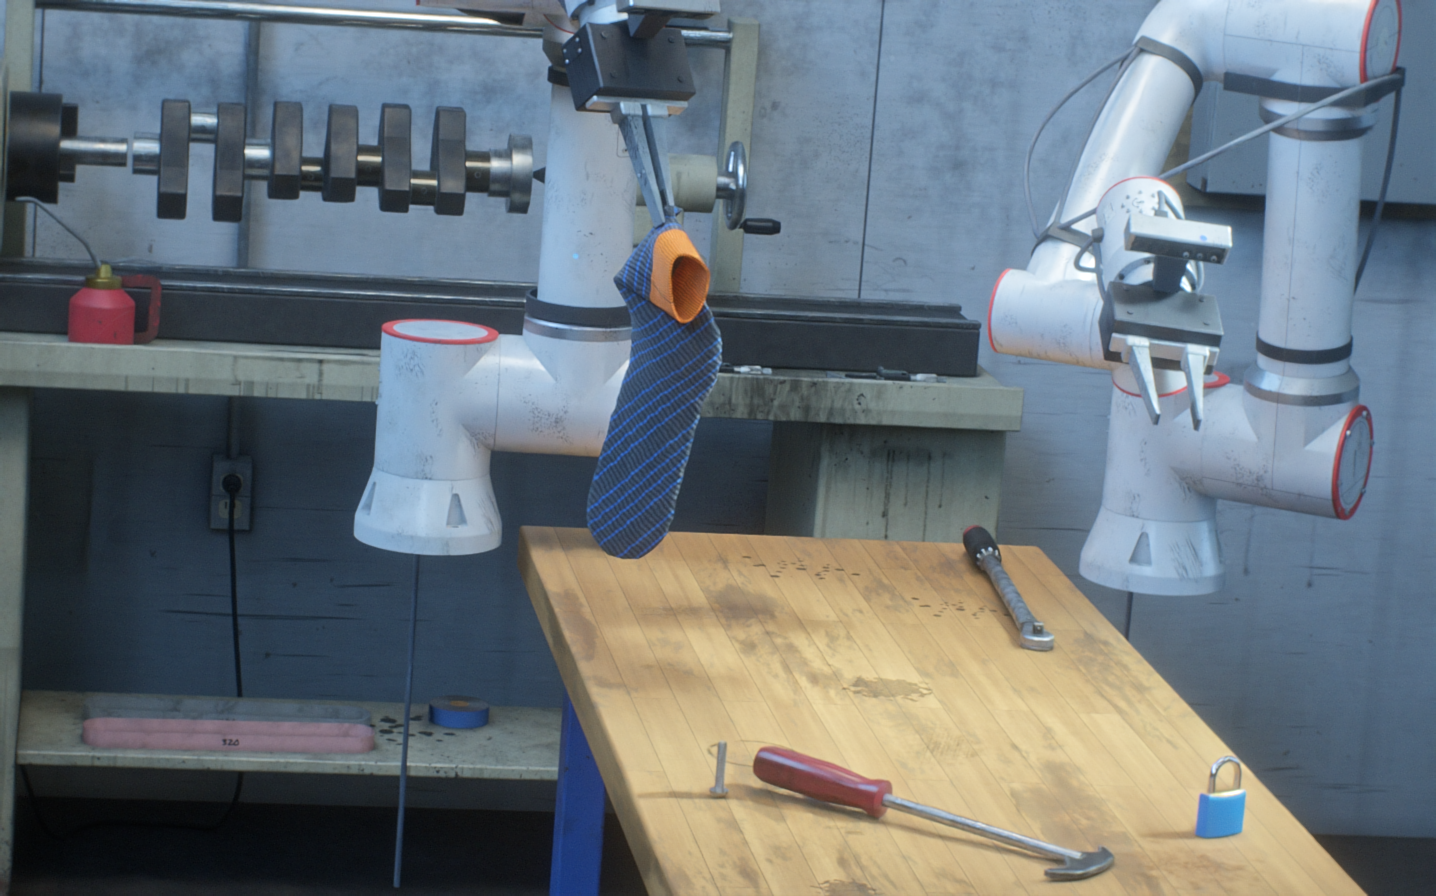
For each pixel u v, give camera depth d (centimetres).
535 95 584.3
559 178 392.9
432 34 580.4
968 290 599.2
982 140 594.8
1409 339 610.2
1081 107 595.8
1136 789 332.3
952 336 554.7
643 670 358.2
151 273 549.5
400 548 395.6
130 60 575.2
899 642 374.9
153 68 575.9
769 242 593.5
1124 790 331.7
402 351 394.2
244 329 540.9
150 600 591.8
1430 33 585.6
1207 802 319.2
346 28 578.5
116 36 574.3
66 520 587.6
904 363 554.5
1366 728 622.3
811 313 552.4
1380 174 589.0
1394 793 625.2
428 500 395.5
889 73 590.8
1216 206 598.3
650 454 338.4
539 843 590.8
